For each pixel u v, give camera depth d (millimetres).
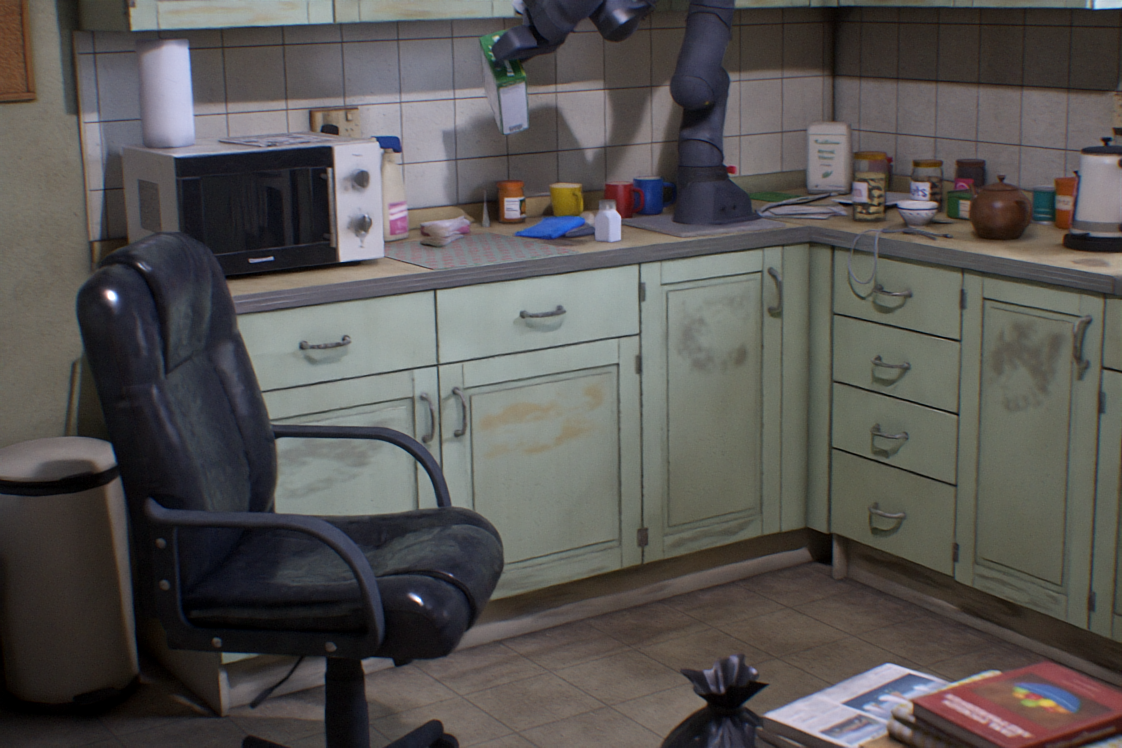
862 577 4445
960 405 3994
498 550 3167
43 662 3729
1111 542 3676
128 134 3981
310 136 3927
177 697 3827
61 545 3678
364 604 2794
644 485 4205
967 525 4028
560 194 4437
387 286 3724
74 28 3878
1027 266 3751
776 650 4023
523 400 3976
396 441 3314
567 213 4453
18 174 3868
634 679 3875
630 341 4108
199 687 3815
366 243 3860
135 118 3983
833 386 4356
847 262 4250
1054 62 4389
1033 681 2385
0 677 3955
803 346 4404
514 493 4007
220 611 2894
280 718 3708
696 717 2886
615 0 3849
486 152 4497
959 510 4043
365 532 3247
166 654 3975
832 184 4896
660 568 4347
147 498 2856
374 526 3255
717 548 4437
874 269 4123
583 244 4112
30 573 3689
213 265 3206
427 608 2848
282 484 3683
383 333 3749
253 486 3228
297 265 3779
